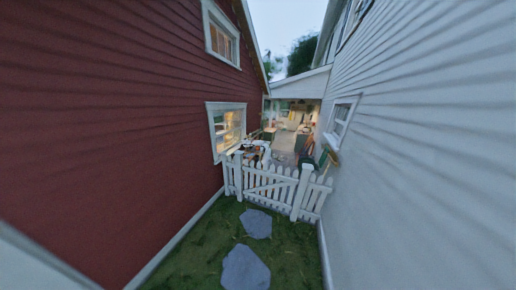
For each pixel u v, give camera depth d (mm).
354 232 863
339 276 937
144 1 793
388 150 712
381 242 633
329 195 1485
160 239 1241
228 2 1505
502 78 351
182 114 1210
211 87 1511
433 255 422
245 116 2581
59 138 599
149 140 977
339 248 1022
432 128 505
